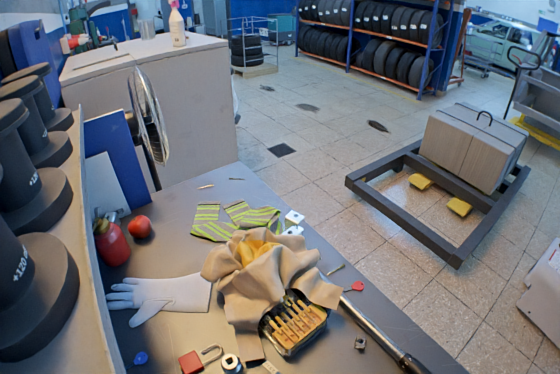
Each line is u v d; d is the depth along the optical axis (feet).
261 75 15.689
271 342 1.632
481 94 14.763
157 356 1.529
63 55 5.178
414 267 5.431
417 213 6.695
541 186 7.519
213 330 1.696
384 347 1.537
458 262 4.830
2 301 0.515
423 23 11.121
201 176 3.022
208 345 1.613
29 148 1.145
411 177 7.443
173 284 1.931
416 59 12.657
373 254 5.750
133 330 1.653
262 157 8.722
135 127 3.259
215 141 5.556
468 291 4.863
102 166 2.161
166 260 2.136
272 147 9.198
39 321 0.537
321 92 13.386
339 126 10.418
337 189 7.471
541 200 6.956
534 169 8.326
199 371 1.477
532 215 6.459
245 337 1.594
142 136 3.352
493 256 5.486
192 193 2.795
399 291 5.012
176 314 1.773
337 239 6.107
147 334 1.641
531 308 4.045
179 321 1.734
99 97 3.831
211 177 3.005
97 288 0.698
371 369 1.476
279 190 7.455
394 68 13.496
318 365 1.517
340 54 16.170
